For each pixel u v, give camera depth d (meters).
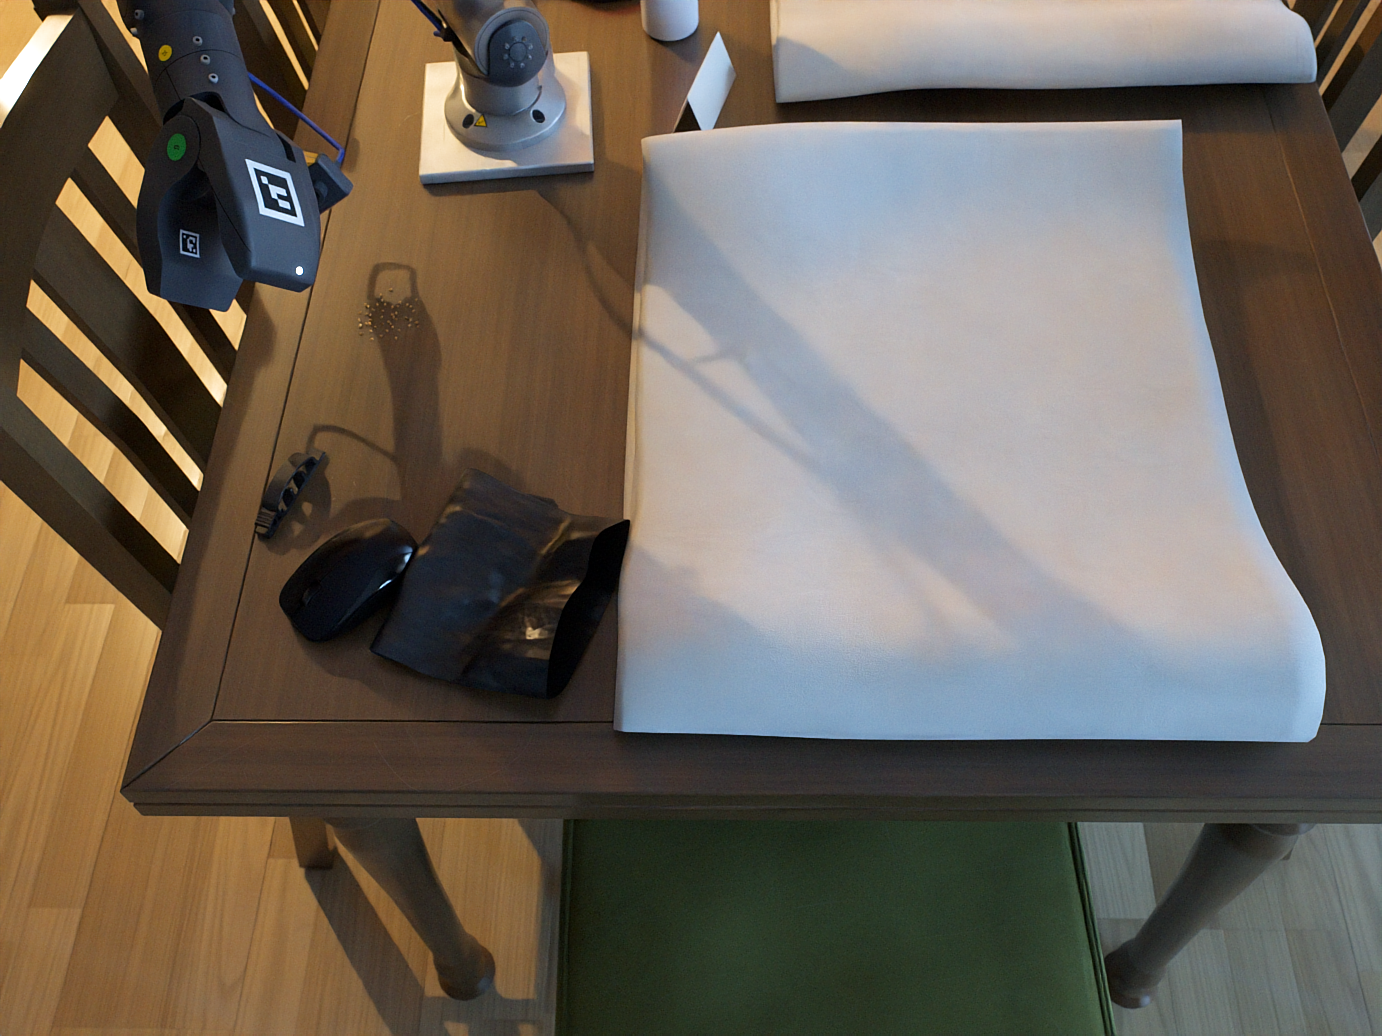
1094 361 1.009
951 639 0.840
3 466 0.958
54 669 1.799
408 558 0.937
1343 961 1.529
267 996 1.554
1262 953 1.537
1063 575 0.883
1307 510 0.960
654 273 1.078
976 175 1.092
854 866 1.120
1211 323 1.057
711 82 1.198
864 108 1.210
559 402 1.039
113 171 2.330
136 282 2.183
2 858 1.657
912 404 0.993
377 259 1.130
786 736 0.863
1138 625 0.838
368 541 0.930
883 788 0.858
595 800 0.873
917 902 1.108
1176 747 0.866
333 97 1.246
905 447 0.972
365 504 0.994
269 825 1.668
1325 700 0.880
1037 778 0.858
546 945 1.574
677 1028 1.057
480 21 1.073
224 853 1.650
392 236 1.145
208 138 0.902
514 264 1.121
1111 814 0.873
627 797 0.868
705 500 0.947
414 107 1.234
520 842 1.643
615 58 1.261
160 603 1.115
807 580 0.889
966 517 0.933
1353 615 0.913
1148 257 1.063
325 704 0.906
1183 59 1.171
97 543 1.041
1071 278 1.055
